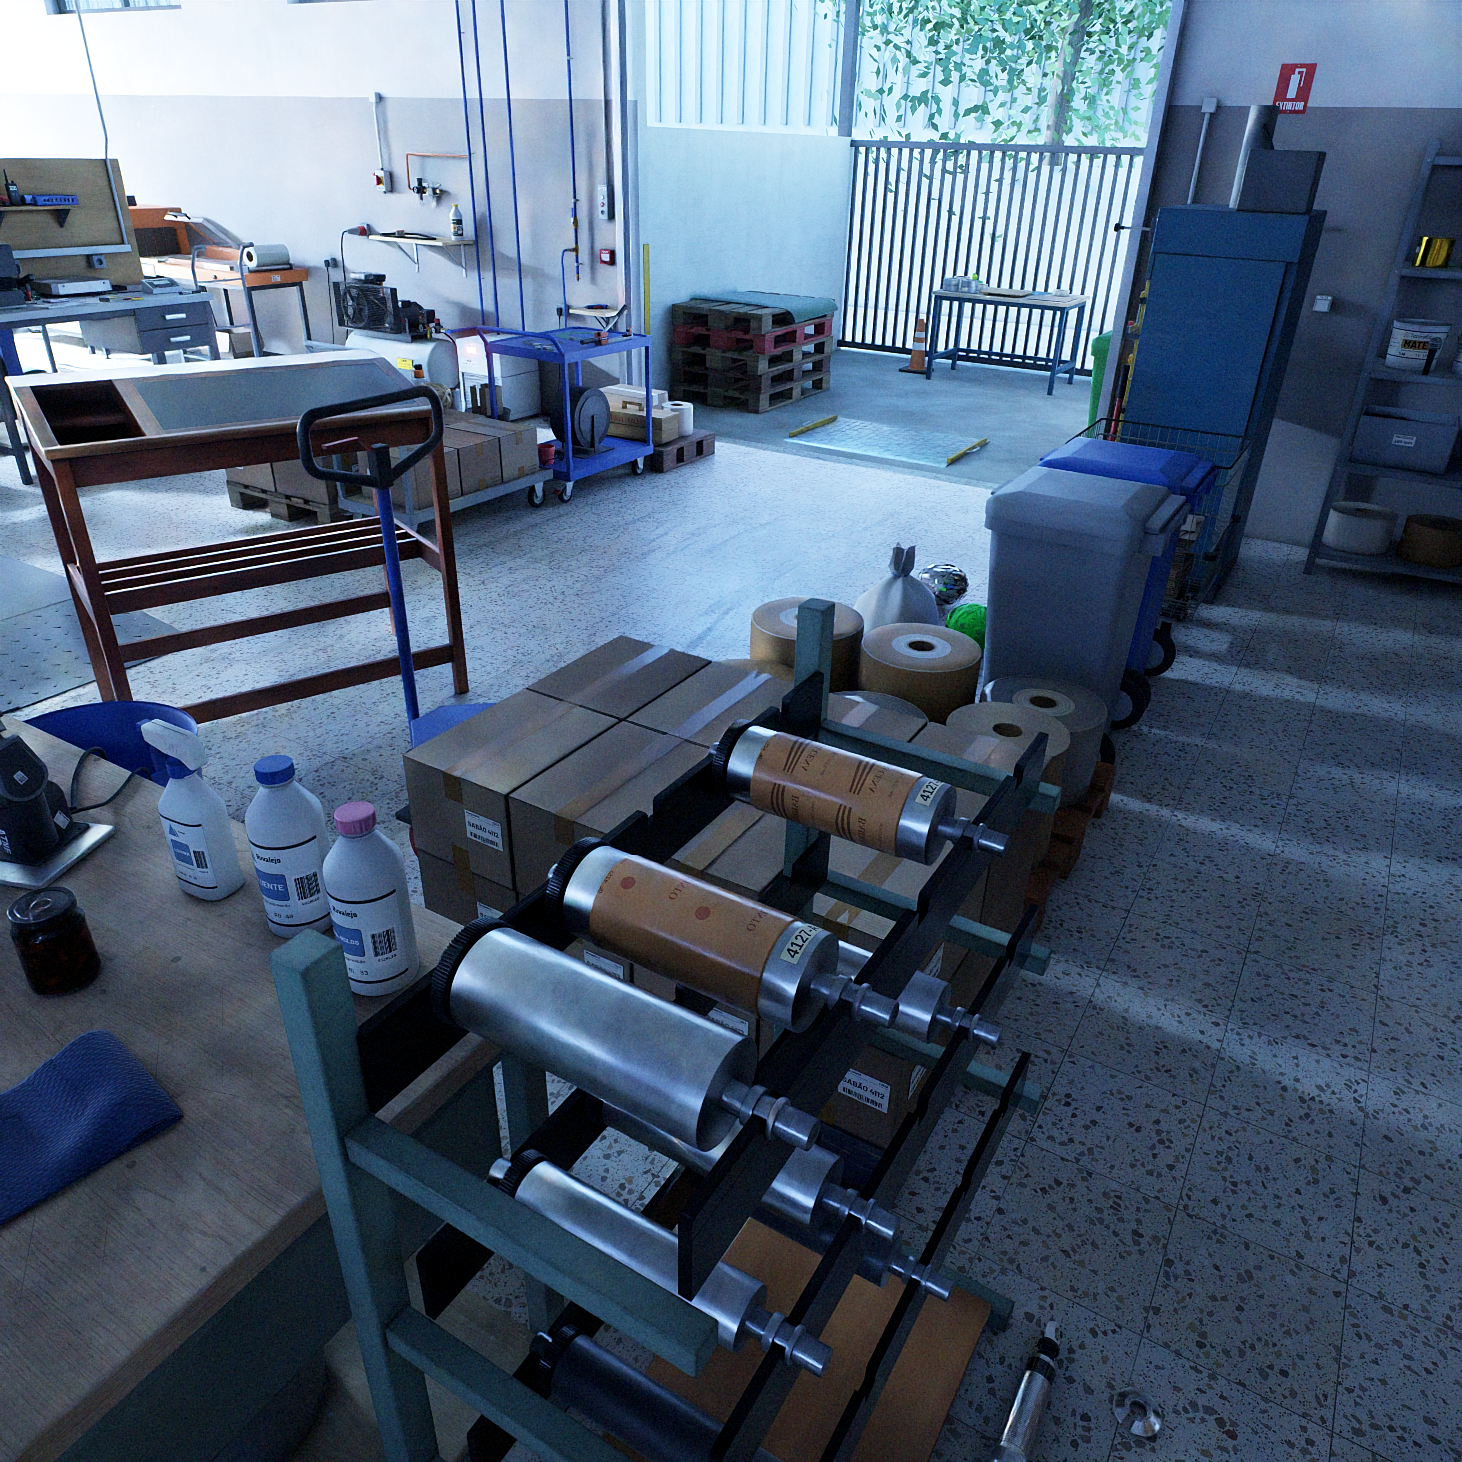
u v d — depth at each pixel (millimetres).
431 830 2356
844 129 9981
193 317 6612
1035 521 3221
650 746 2363
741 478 6591
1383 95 4819
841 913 1865
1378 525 5178
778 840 2058
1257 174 4225
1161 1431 1720
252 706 3498
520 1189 1032
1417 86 4748
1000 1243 2009
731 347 8187
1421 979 2696
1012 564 3336
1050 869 2858
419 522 5160
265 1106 1116
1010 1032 2492
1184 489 3497
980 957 2288
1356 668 4354
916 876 1967
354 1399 1516
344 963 839
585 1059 844
